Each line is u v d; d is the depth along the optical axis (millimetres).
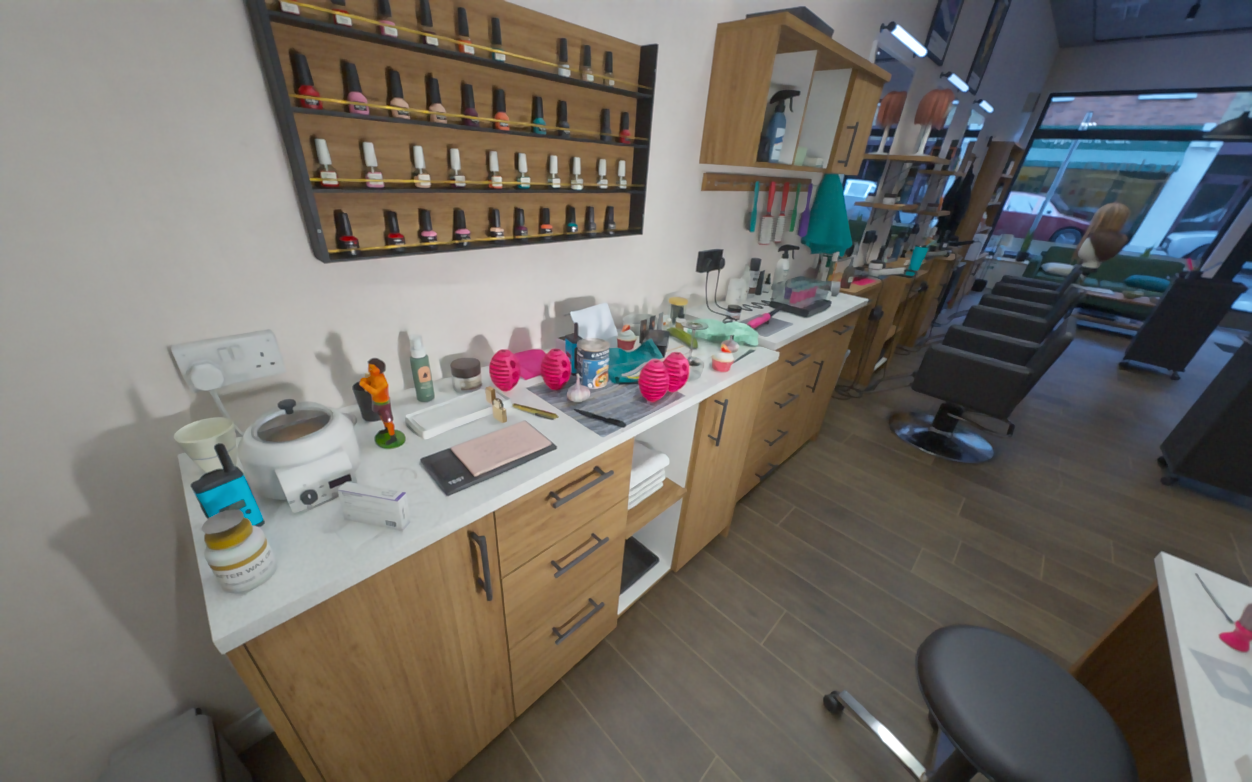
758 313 1886
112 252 679
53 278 648
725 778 1163
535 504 897
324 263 830
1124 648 1027
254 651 590
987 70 3819
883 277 2999
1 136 574
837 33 1902
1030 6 4035
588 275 1402
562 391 1145
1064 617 1669
